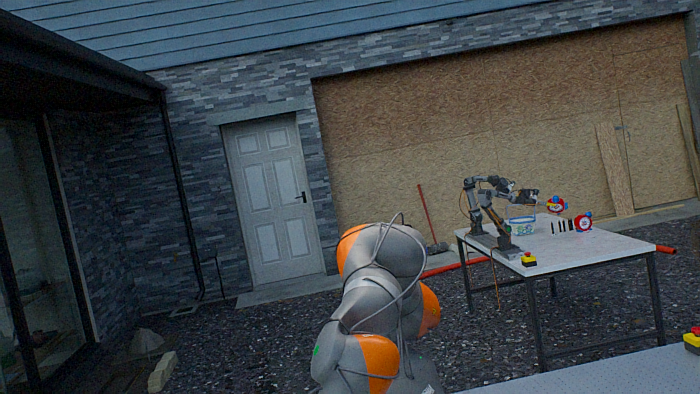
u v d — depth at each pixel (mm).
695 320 4016
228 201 7005
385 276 1301
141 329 5667
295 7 6871
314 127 7022
